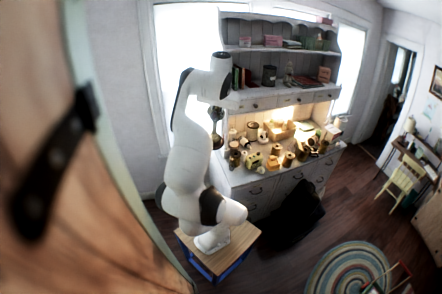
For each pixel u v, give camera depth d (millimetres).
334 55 1287
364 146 2489
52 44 89
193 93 599
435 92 845
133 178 1747
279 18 1034
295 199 1140
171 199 444
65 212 80
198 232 462
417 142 1222
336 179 1991
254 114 1548
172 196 448
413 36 1029
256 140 1496
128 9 1002
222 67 570
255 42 1218
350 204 1584
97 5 920
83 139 129
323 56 1422
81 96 130
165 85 1369
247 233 885
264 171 1139
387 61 1726
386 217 1196
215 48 1096
